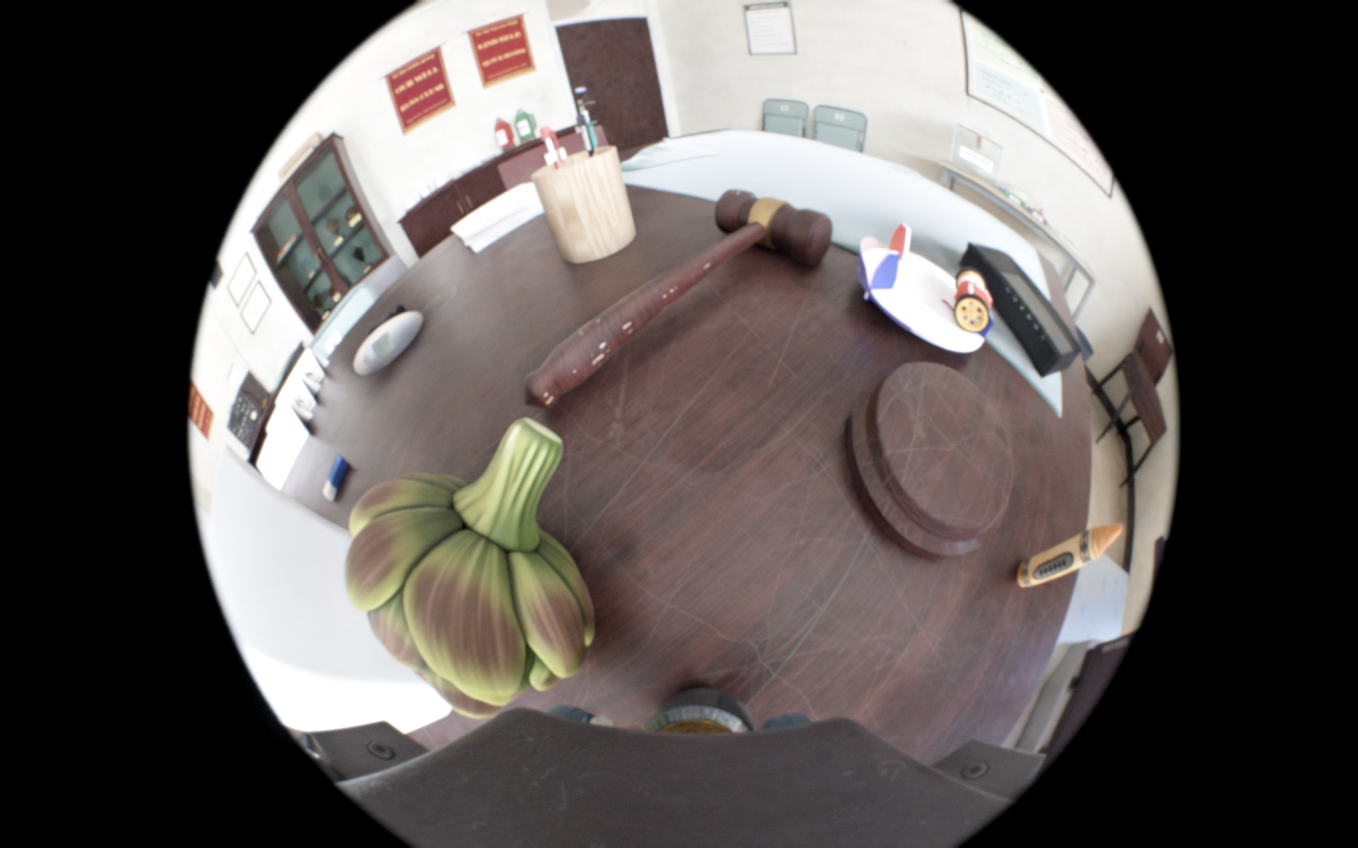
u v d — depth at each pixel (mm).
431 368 238
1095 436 649
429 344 263
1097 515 467
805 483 144
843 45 758
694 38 1319
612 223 256
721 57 1422
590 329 177
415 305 339
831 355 181
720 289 226
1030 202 651
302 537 57
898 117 1023
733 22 993
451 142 1281
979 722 53
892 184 382
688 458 159
